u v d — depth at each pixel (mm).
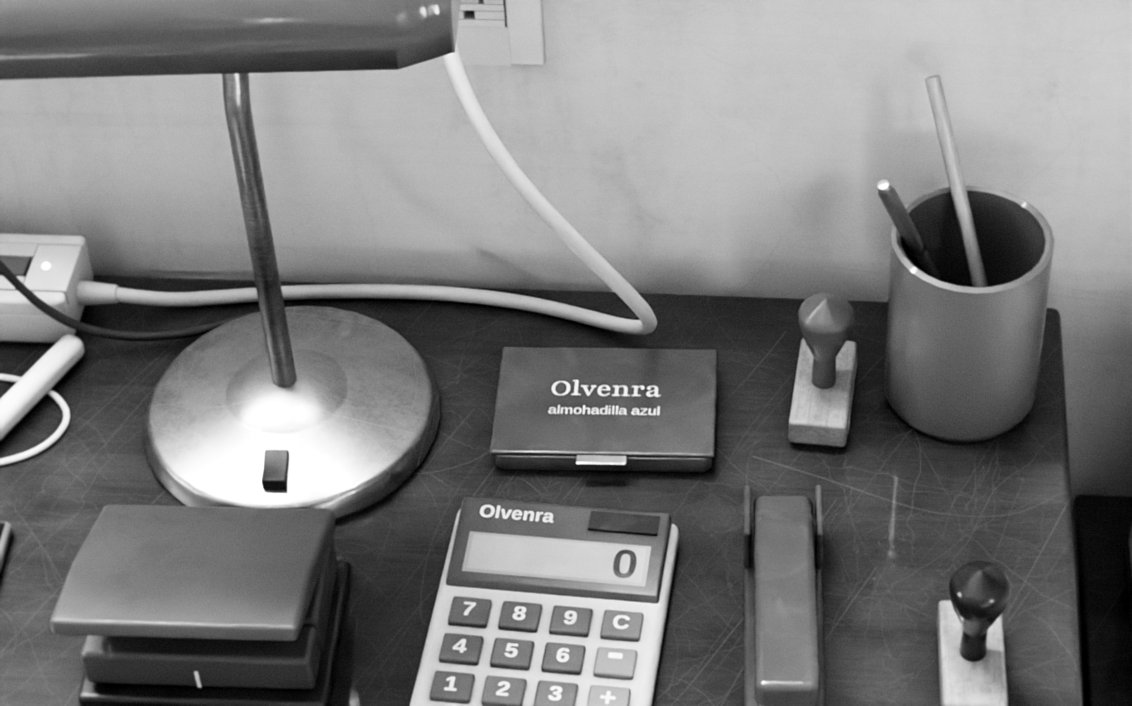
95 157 1281
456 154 1257
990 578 1042
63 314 1243
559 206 1275
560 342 1256
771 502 1129
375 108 1241
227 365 1225
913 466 1185
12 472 1206
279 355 1183
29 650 1124
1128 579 1298
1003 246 1191
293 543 1088
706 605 1129
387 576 1149
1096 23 1162
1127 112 1197
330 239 1306
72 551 1167
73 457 1212
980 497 1169
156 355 1262
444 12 920
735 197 1259
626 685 1081
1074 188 1234
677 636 1116
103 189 1296
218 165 1277
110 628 1039
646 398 1205
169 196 1295
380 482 1177
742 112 1221
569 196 1269
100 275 1309
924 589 1130
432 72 1221
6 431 1217
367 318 1254
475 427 1216
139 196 1297
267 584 1057
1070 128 1208
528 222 1284
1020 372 1171
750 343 1250
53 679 1112
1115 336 1301
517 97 1227
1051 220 1250
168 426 1202
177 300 1280
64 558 1164
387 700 1097
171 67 930
